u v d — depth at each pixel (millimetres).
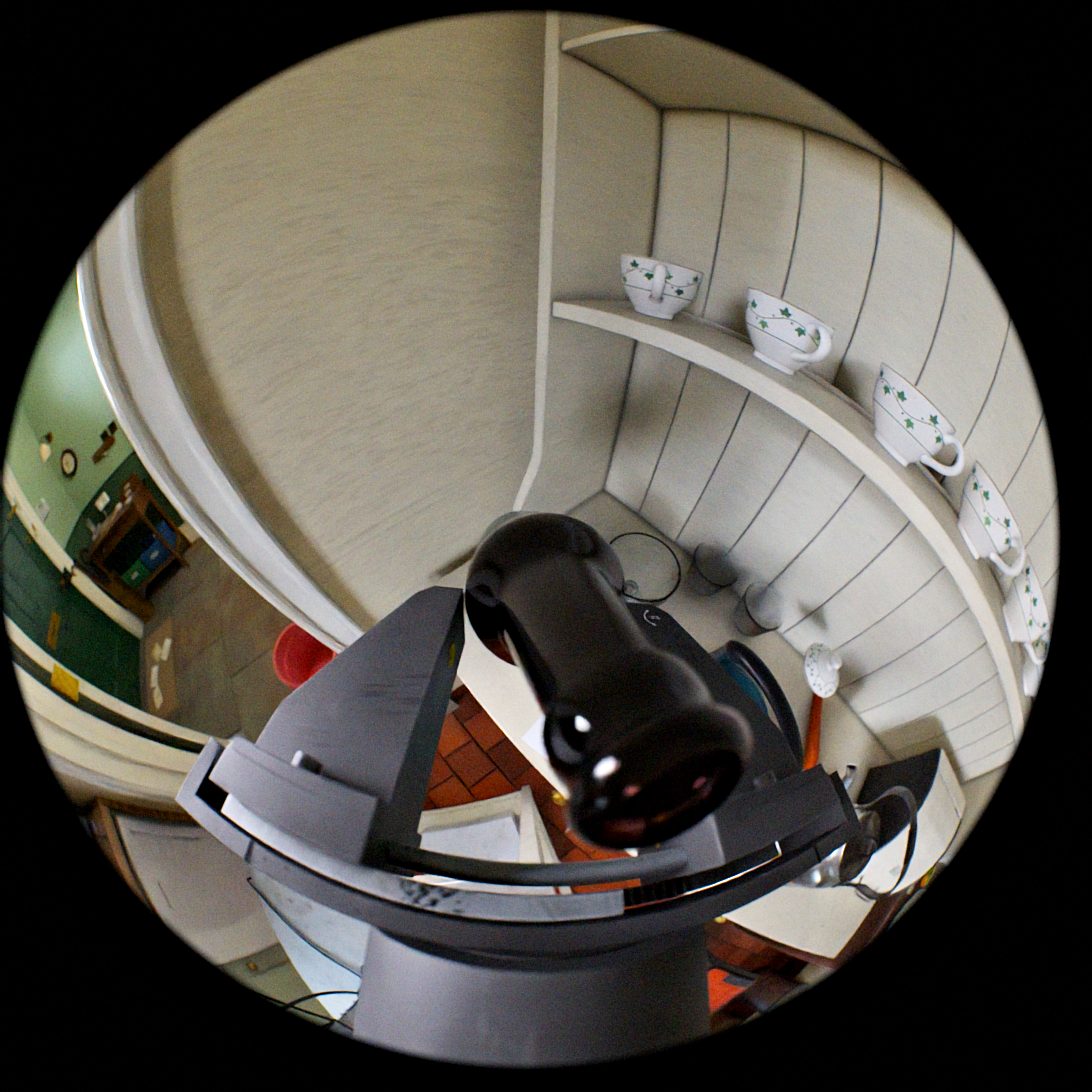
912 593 175
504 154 134
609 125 95
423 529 439
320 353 198
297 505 272
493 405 380
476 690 375
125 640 755
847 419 135
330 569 355
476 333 292
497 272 249
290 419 215
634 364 404
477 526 524
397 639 75
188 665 982
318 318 175
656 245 252
